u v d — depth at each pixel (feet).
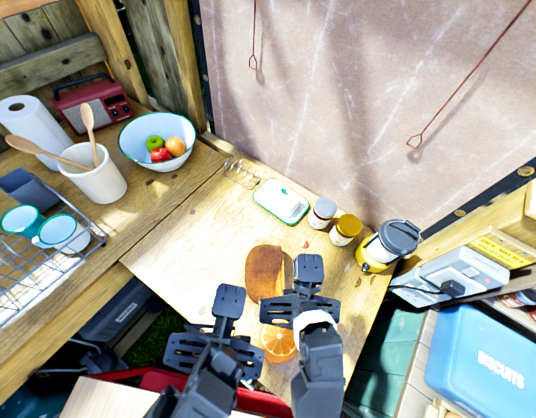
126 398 2.286
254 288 2.158
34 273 2.234
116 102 3.112
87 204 2.646
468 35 1.375
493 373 1.899
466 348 1.975
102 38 2.963
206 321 2.159
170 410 0.926
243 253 2.519
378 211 2.738
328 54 1.882
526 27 1.238
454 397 1.887
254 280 2.179
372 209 2.770
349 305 2.345
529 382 1.889
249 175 3.061
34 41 2.629
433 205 2.271
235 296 1.180
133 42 8.827
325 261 2.556
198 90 2.991
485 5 1.265
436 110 1.723
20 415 2.993
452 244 2.004
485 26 1.315
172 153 2.947
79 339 4.453
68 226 2.338
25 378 2.219
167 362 1.164
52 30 2.704
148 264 2.371
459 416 1.804
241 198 2.870
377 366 2.722
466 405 1.866
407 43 1.556
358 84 1.907
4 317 2.035
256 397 3.853
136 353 4.422
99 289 2.412
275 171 3.283
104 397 2.275
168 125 3.096
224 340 1.108
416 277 2.167
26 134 2.356
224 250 2.517
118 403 2.262
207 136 3.508
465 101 1.592
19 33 2.504
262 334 1.944
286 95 2.372
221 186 2.933
